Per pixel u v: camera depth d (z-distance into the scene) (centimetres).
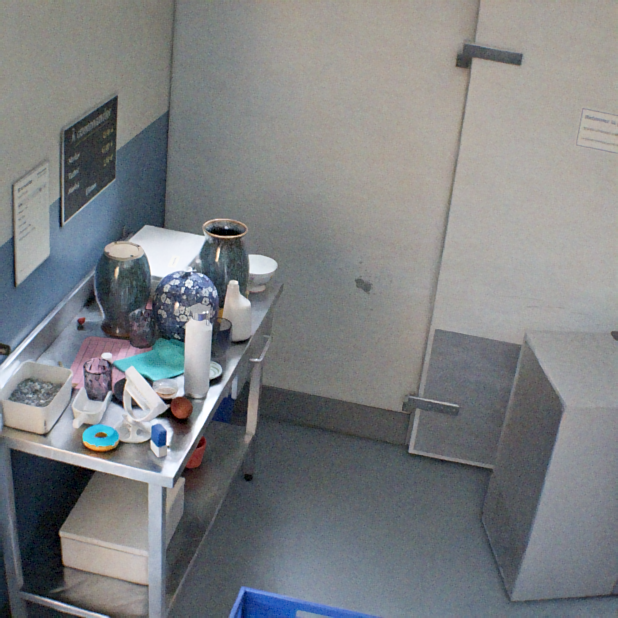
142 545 302.3
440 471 413.4
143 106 357.3
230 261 329.3
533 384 336.3
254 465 394.8
